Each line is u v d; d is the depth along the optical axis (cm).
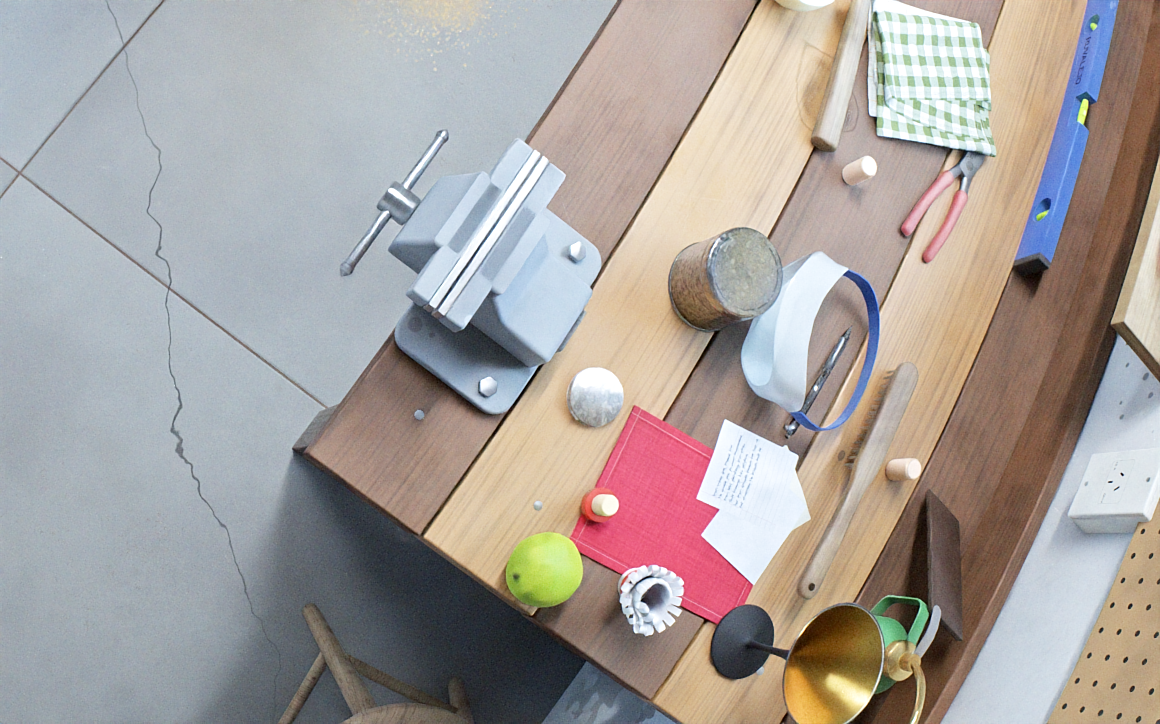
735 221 104.8
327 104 198.7
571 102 107.0
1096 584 76.0
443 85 199.9
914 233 105.4
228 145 196.8
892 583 97.0
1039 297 103.8
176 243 193.0
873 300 100.5
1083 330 98.1
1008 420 100.7
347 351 189.6
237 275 192.0
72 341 189.1
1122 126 108.8
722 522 98.0
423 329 100.7
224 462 185.3
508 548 97.9
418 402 100.7
